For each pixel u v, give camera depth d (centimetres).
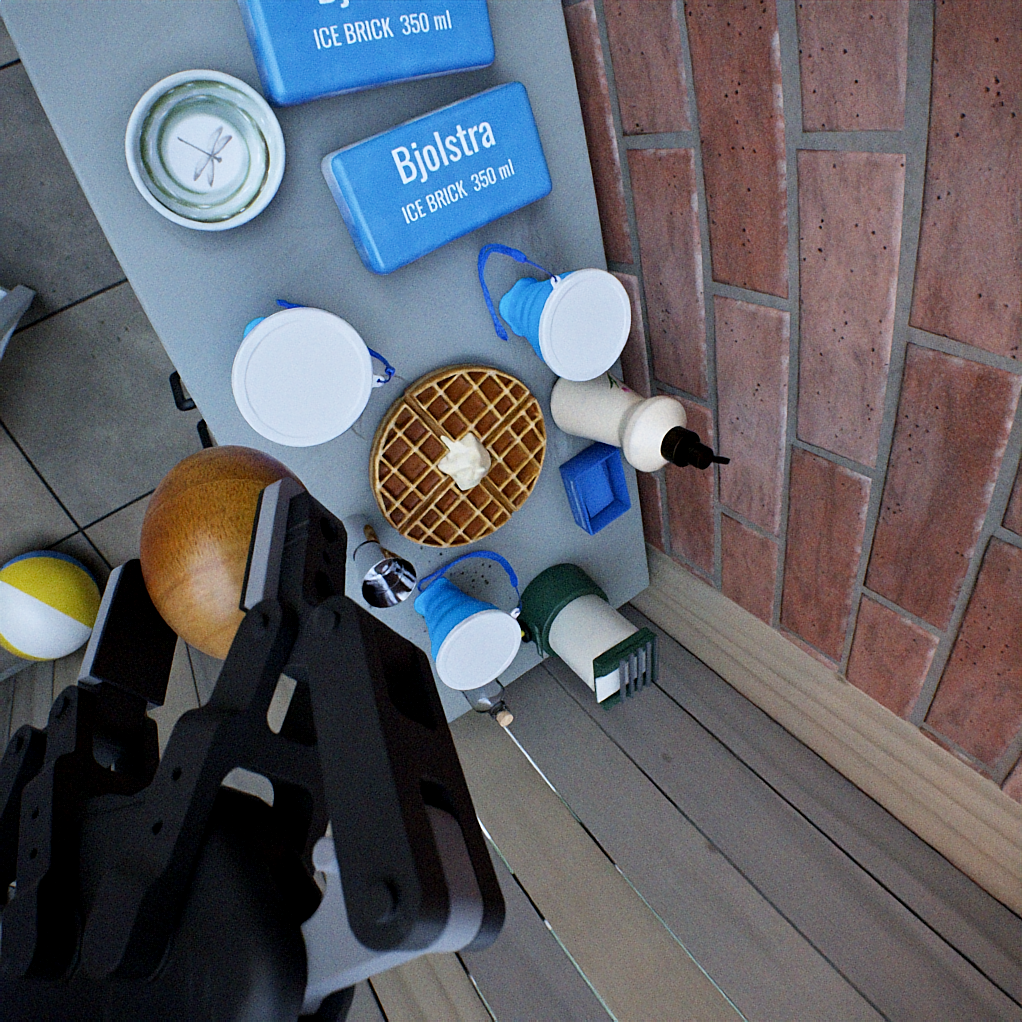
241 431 44.7
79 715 12.7
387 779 8.3
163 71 32.0
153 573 14.1
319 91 34.7
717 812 66.8
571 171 49.8
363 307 45.7
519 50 42.8
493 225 48.3
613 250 56.8
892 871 56.5
